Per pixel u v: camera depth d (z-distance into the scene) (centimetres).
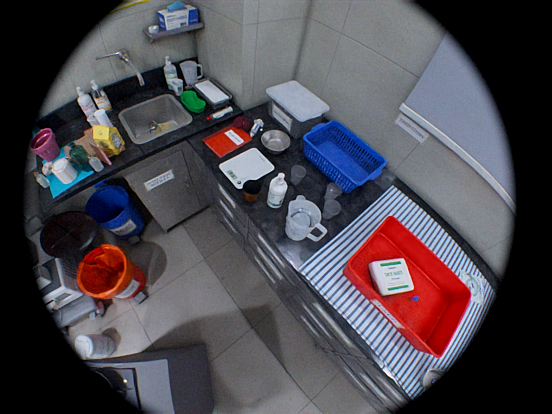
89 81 100.4
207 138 108.8
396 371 64.6
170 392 55.4
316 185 102.5
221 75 121.0
